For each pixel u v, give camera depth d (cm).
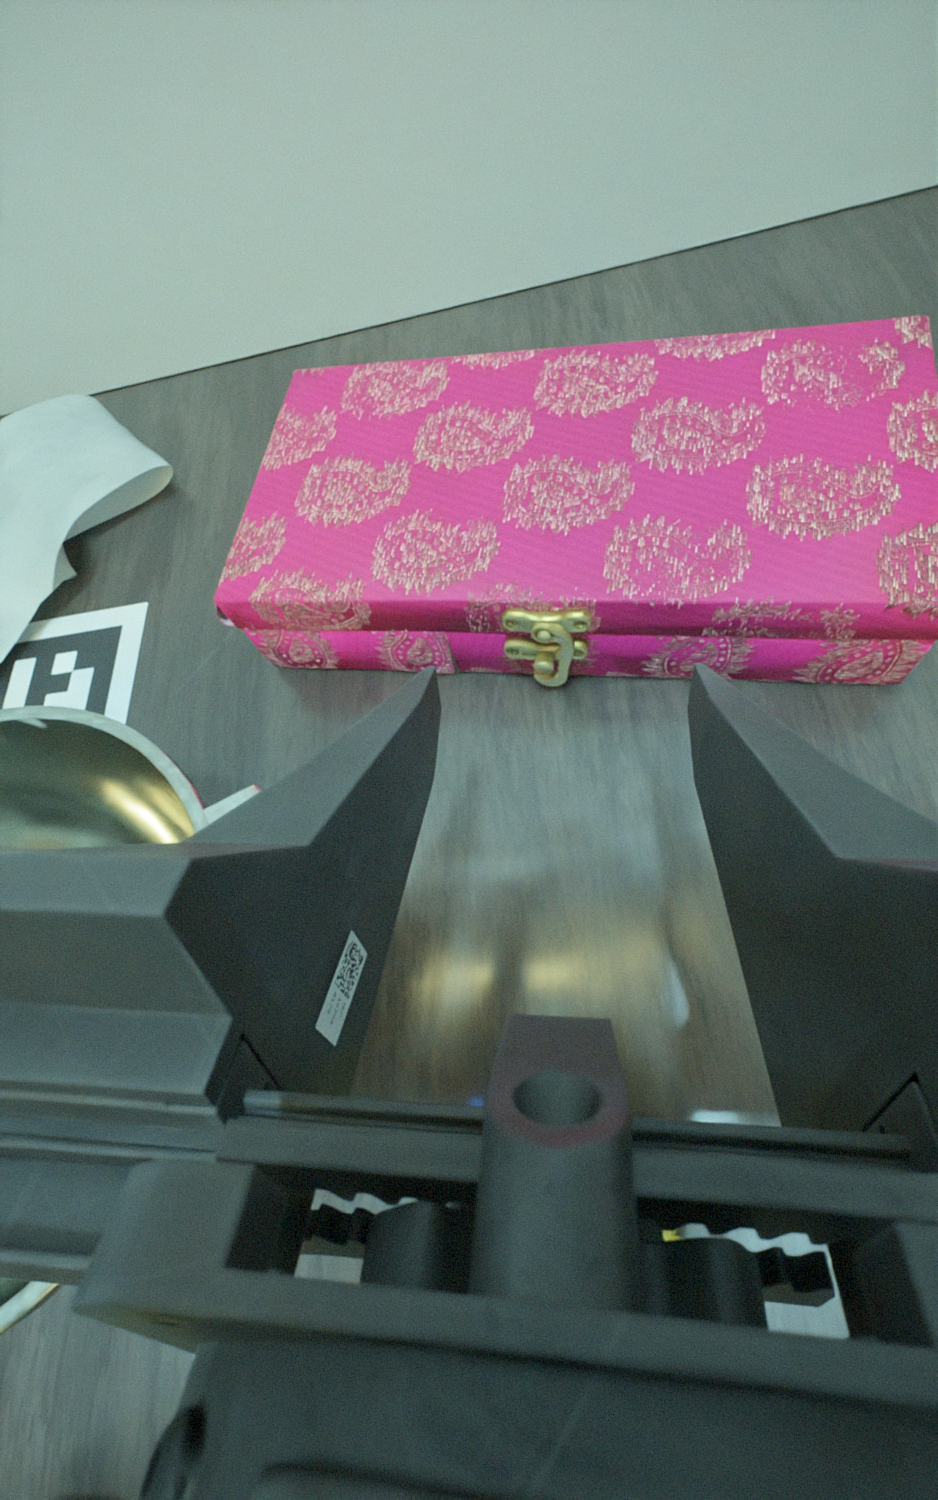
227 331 29.4
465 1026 17.3
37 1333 16.3
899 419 17.5
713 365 19.6
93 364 30.3
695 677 11.7
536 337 27.3
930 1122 5.6
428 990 17.8
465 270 27.8
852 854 7.1
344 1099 6.7
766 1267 6.5
